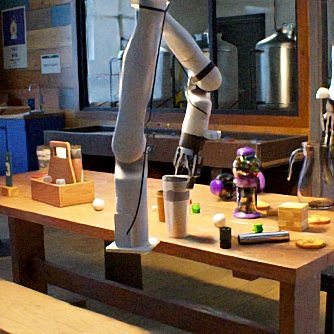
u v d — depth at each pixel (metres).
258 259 1.601
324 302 3.264
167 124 5.433
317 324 2.033
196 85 1.798
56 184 2.372
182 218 1.833
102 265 4.069
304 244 1.686
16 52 6.964
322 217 1.978
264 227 1.939
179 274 3.841
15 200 2.489
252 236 1.749
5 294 2.237
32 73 6.797
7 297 2.204
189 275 3.816
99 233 2.016
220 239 1.711
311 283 1.974
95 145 5.125
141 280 3.543
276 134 4.663
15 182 2.938
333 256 1.663
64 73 6.407
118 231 1.719
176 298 3.417
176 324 2.365
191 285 3.628
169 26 1.704
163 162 5.032
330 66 8.980
